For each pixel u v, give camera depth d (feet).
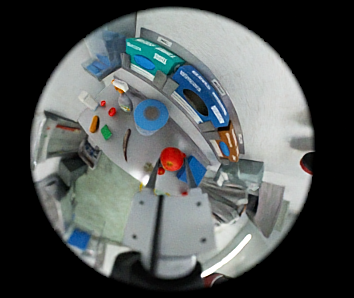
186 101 0.638
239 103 0.387
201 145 1.795
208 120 0.685
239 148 0.833
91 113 0.766
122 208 3.372
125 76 0.723
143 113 0.893
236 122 0.579
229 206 1.292
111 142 1.179
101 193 2.649
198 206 0.221
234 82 0.249
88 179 2.169
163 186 1.808
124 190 3.602
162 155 0.564
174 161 0.539
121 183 3.529
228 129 0.592
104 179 2.919
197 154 2.234
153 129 0.984
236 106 0.444
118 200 3.303
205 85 0.386
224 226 5.344
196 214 0.189
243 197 1.118
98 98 0.770
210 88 0.418
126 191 3.667
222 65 0.180
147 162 1.593
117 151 1.265
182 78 0.389
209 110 0.561
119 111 1.175
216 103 0.445
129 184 3.789
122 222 3.112
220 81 0.341
